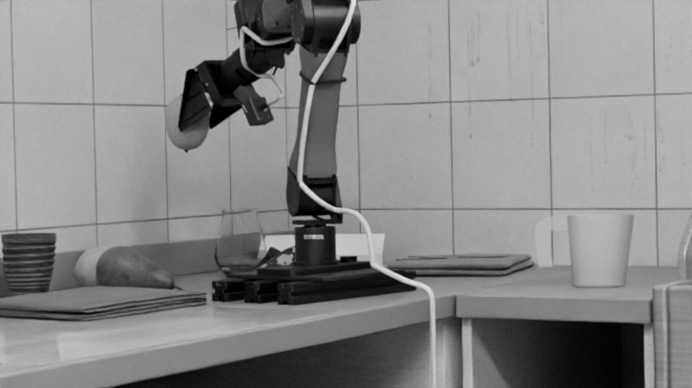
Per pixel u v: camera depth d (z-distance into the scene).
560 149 3.176
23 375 1.772
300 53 2.549
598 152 3.139
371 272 2.561
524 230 3.217
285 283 2.467
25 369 1.784
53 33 2.845
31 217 2.796
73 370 1.840
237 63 2.821
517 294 2.557
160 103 3.094
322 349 2.689
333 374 2.681
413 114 3.325
